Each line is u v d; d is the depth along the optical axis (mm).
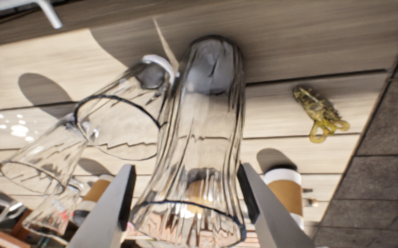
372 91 256
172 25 232
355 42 220
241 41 235
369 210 1434
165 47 251
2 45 280
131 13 297
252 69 256
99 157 437
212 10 217
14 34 375
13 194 642
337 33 216
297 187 343
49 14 245
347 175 1202
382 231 1627
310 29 217
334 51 229
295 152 350
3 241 676
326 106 280
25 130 404
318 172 379
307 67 246
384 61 230
